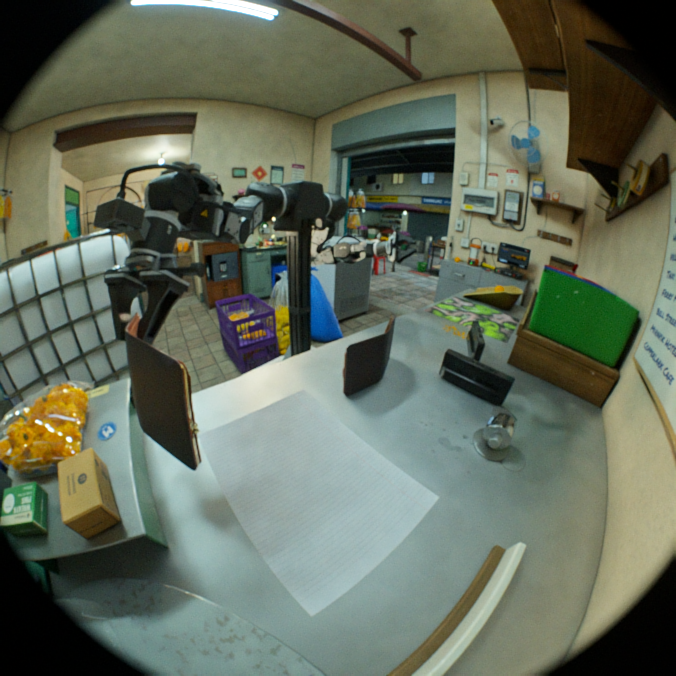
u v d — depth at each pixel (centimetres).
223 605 9.8
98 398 21.8
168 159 389.1
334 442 32.4
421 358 55.2
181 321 247.5
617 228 45.0
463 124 164.2
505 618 7.3
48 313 57.6
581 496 17.8
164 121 172.3
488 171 168.3
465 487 24.7
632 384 23.2
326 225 75.8
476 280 185.3
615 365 33.1
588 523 13.3
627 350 29.4
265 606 10.9
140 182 412.4
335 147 297.1
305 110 271.2
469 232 205.1
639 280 27.8
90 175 272.9
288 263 78.5
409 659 5.5
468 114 155.2
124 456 16.1
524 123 121.3
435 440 32.9
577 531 13.2
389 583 14.3
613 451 20.8
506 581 9.9
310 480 26.2
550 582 8.9
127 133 148.6
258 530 19.0
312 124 307.7
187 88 146.5
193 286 383.6
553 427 32.1
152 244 19.3
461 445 31.6
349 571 15.7
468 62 111.3
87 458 11.3
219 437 30.4
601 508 14.2
